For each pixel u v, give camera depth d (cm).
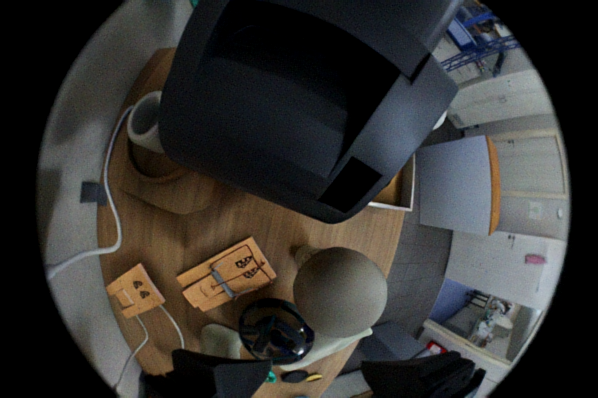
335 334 7.0
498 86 51.2
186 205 11.0
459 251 153.2
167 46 11.6
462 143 86.9
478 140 71.1
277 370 17.0
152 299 10.8
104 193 9.8
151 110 7.9
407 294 146.2
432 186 124.8
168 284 13.0
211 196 11.9
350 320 6.7
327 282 7.7
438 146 111.8
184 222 13.7
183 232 13.7
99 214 9.6
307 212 5.3
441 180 114.2
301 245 17.1
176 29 10.4
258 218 15.8
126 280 9.7
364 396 91.5
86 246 6.9
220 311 14.8
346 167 5.8
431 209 127.4
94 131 6.5
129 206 11.5
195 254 14.1
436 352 112.4
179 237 13.5
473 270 124.8
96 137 7.2
